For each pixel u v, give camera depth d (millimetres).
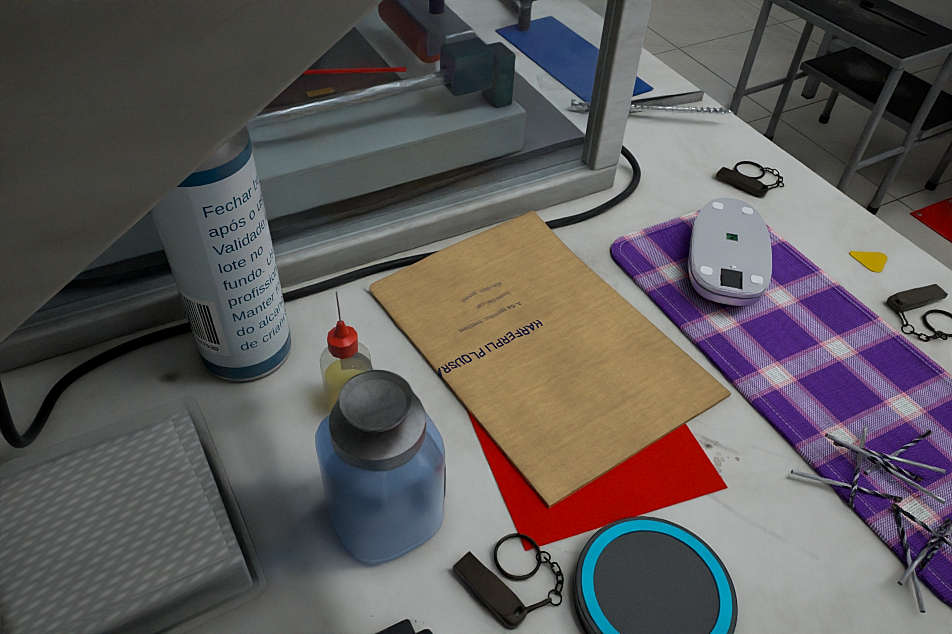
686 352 515
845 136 2198
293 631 377
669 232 597
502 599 384
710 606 381
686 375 495
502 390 481
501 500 431
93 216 63
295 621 380
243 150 384
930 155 2142
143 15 55
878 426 472
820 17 1681
